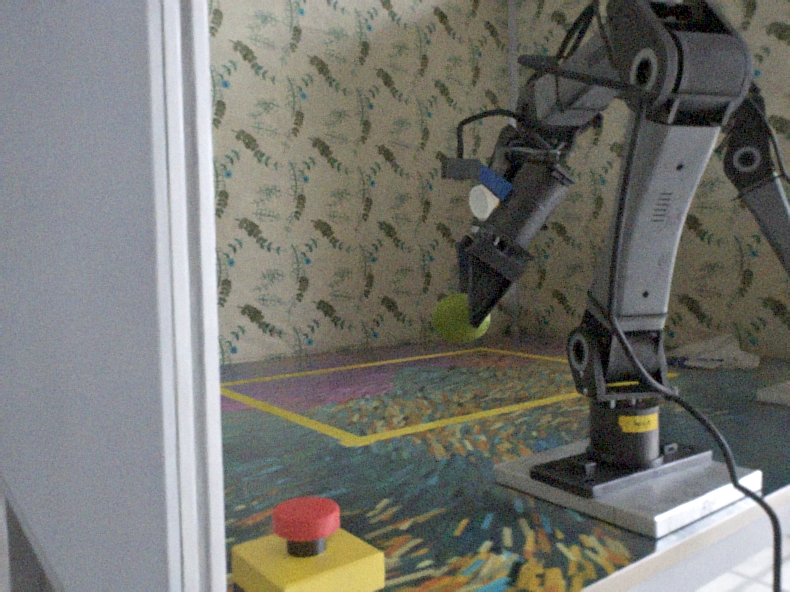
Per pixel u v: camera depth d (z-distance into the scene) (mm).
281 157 1545
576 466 620
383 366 1410
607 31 608
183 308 283
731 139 1015
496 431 872
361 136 1678
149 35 270
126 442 323
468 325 807
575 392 1109
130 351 310
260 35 1503
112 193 322
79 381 399
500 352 1580
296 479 696
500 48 1965
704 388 1123
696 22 572
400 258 1766
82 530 412
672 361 1365
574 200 1843
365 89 1681
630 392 640
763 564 2236
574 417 940
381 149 1717
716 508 590
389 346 1725
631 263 605
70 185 393
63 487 453
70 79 380
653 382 616
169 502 282
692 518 566
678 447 691
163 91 276
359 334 1695
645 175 567
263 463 753
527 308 1998
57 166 419
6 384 659
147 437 296
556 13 1862
